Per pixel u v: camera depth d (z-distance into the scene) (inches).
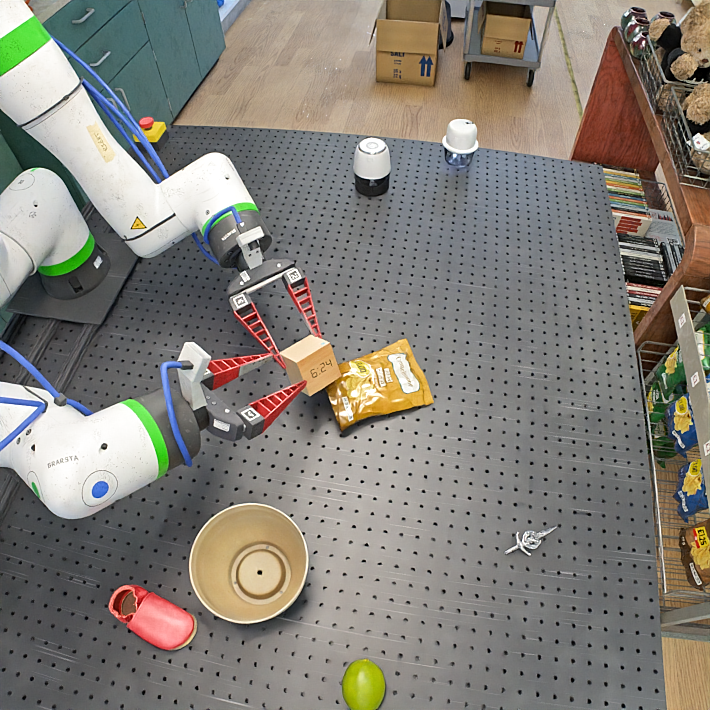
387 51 105.51
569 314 39.95
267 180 49.70
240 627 28.26
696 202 42.08
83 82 28.43
